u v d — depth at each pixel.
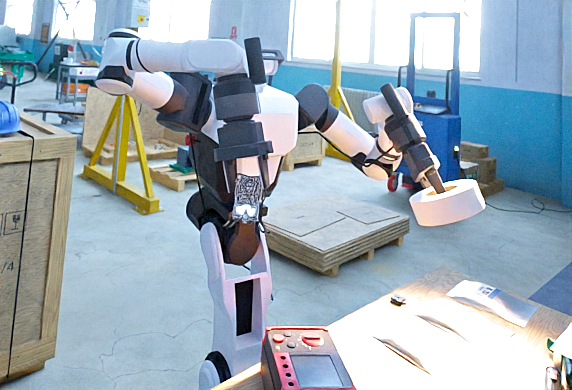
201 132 1.369
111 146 6.151
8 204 2.039
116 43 1.034
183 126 1.247
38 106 6.934
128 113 4.804
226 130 0.954
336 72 7.070
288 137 1.356
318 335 0.977
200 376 1.283
